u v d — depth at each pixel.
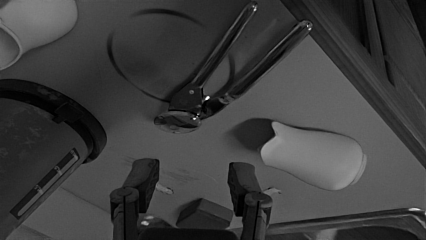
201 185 0.527
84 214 0.674
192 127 0.370
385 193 0.429
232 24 0.279
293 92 0.334
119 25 0.321
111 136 0.477
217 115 0.388
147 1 0.294
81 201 0.680
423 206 0.431
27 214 0.390
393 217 0.464
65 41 0.354
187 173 0.508
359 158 0.322
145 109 0.411
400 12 0.932
